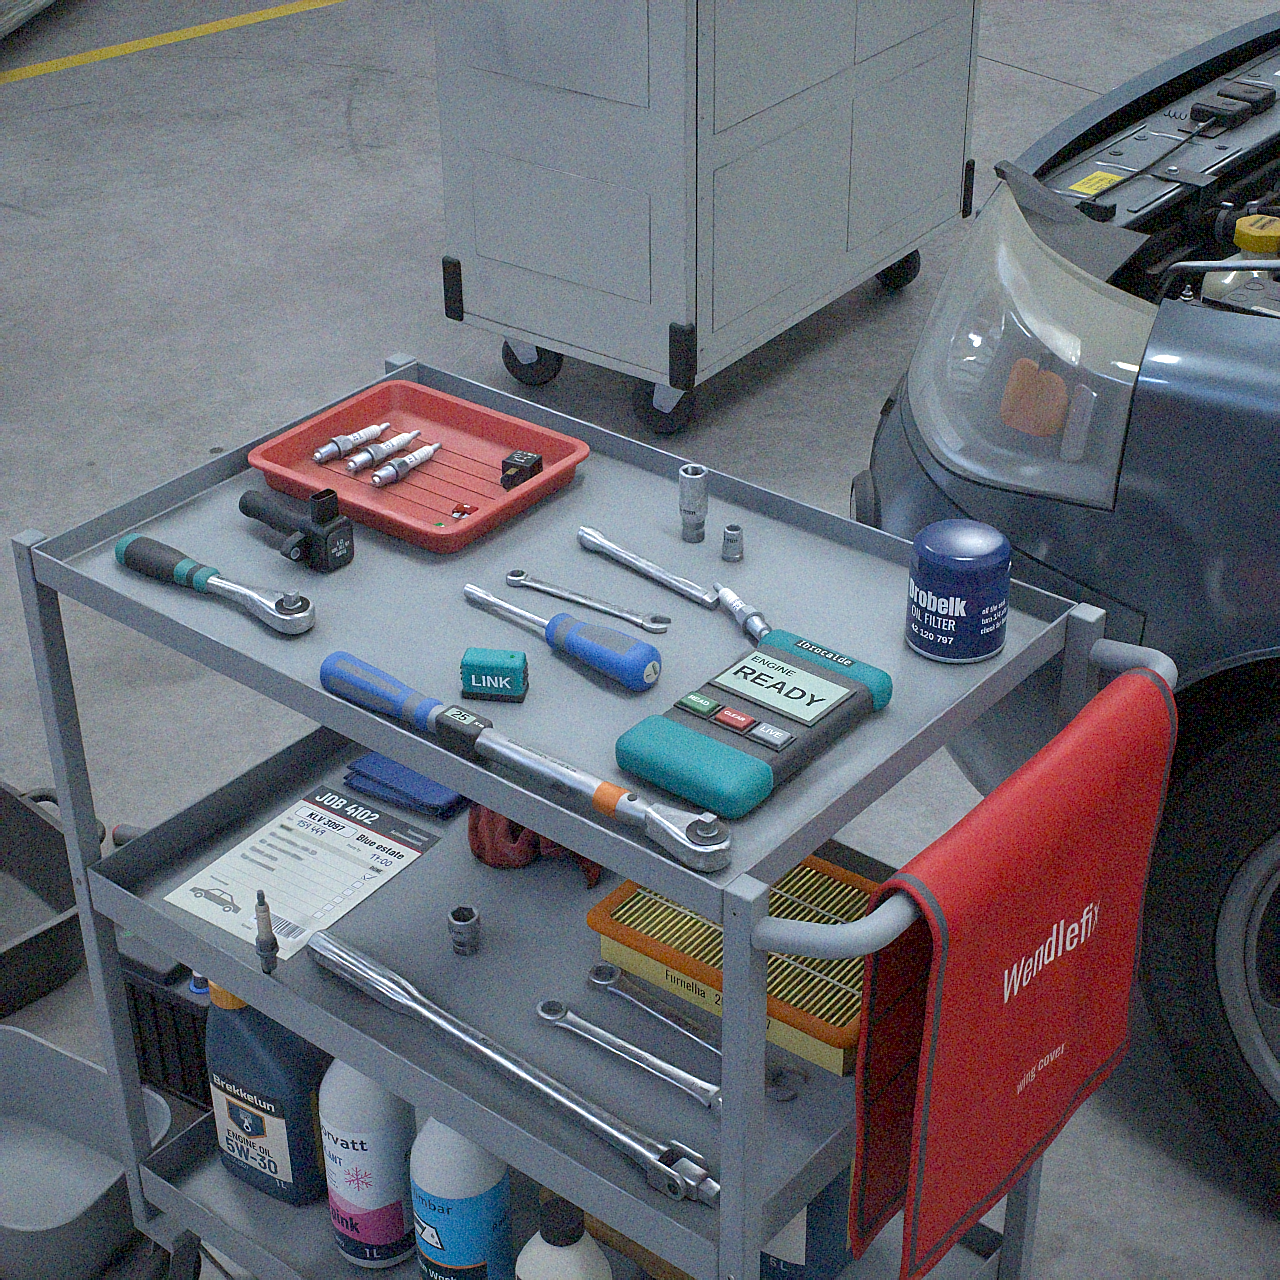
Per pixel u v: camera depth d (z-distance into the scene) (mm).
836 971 1870
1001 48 5708
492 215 3846
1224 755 2175
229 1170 2232
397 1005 1884
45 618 1875
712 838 1496
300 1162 2168
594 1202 1703
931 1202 1584
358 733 1642
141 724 3194
